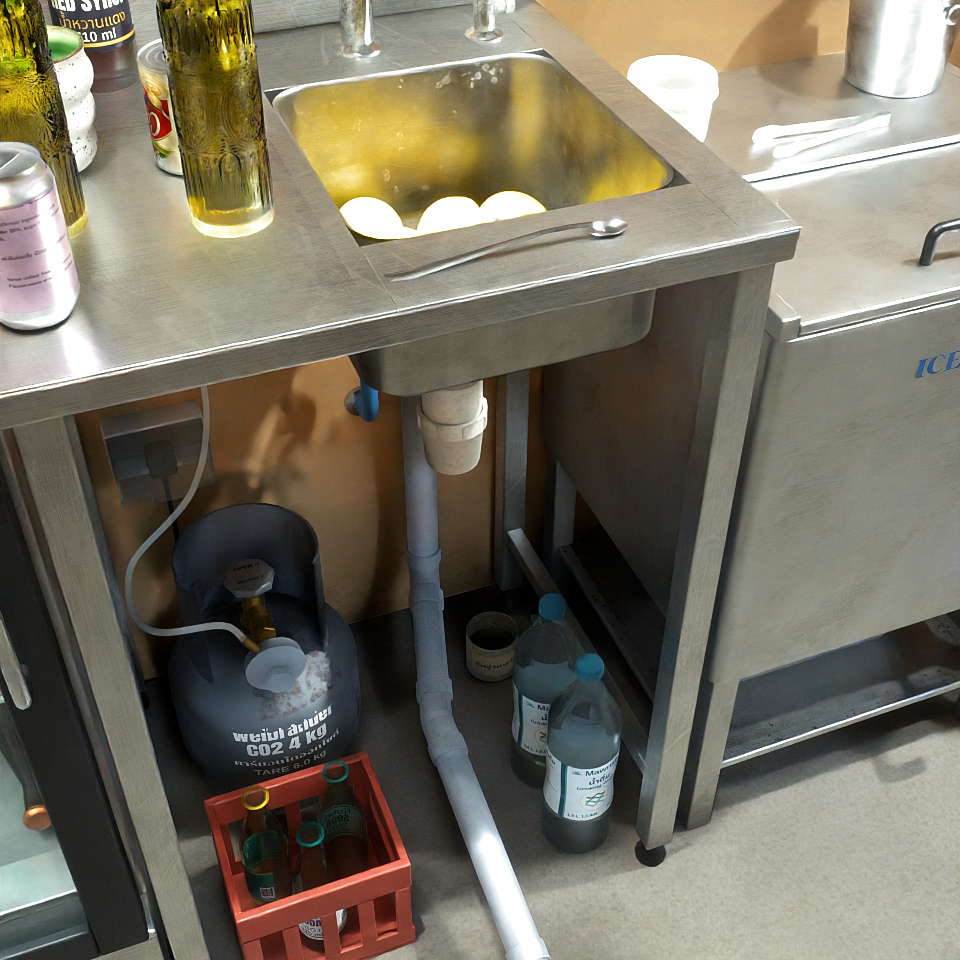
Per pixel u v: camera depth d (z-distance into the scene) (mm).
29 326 862
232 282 919
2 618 902
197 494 1644
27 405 827
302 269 933
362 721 1765
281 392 1592
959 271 1180
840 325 1130
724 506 1195
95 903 1217
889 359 1182
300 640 1549
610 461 1547
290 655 1438
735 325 1051
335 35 1280
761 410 1173
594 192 1208
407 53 1245
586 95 1179
